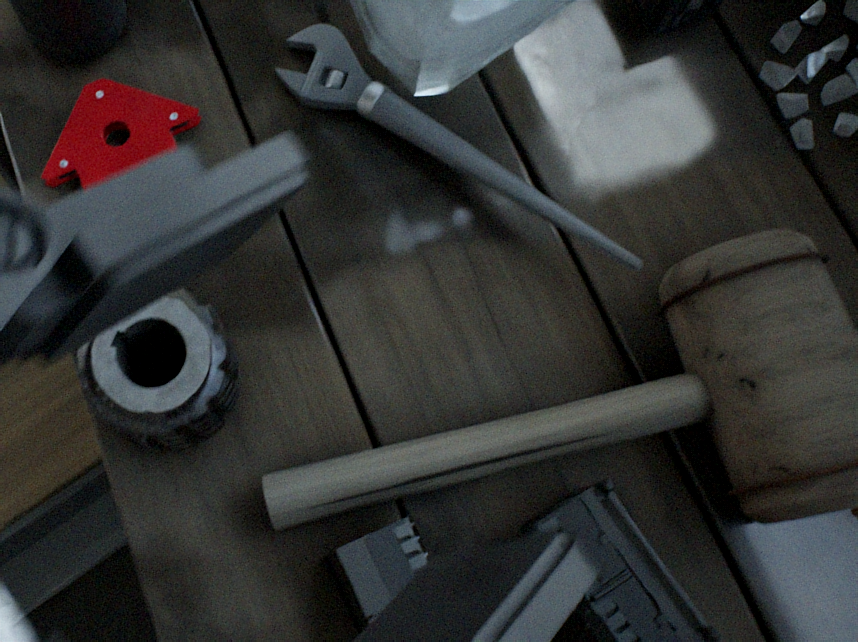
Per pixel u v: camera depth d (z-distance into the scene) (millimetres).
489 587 121
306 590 552
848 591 526
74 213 115
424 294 600
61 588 1188
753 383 490
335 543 558
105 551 1175
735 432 501
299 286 609
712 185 606
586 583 120
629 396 523
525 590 116
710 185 606
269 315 605
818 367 478
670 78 631
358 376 588
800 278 495
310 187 630
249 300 609
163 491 576
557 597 117
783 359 484
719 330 506
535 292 594
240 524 566
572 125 627
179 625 552
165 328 542
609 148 620
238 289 612
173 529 569
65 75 673
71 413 766
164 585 559
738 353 497
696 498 555
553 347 583
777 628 524
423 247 610
